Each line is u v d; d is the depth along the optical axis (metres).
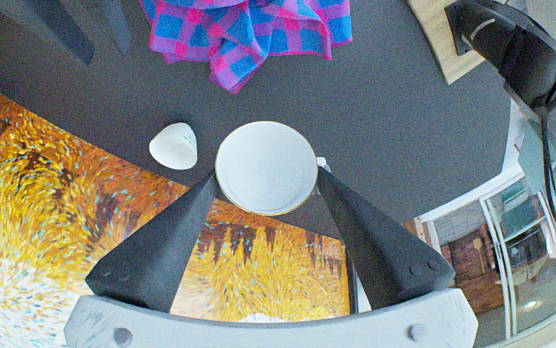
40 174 0.252
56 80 0.216
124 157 0.399
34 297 0.154
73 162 0.318
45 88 0.222
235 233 0.521
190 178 0.458
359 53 0.212
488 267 3.034
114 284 0.052
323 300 0.599
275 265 0.552
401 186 0.458
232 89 0.268
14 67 0.157
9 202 0.180
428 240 2.668
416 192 0.482
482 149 0.315
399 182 0.443
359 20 0.177
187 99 0.282
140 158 0.401
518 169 1.502
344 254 0.794
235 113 0.304
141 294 0.052
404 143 0.334
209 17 0.183
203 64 0.236
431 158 0.362
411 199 0.516
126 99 0.274
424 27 0.154
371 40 0.194
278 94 0.274
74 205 0.291
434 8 0.130
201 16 0.180
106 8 0.055
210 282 0.414
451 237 4.152
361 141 0.340
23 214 0.200
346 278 0.731
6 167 0.189
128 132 0.336
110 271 0.056
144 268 0.061
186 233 0.096
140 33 0.190
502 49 0.079
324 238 0.753
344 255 0.791
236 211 0.556
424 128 0.297
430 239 2.644
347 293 0.693
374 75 0.234
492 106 0.218
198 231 0.114
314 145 0.356
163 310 0.061
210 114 0.306
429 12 0.136
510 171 1.565
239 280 0.462
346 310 0.644
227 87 0.250
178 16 0.172
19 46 0.131
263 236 0.575
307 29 0.192
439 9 0.128
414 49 0.190
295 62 0.232
